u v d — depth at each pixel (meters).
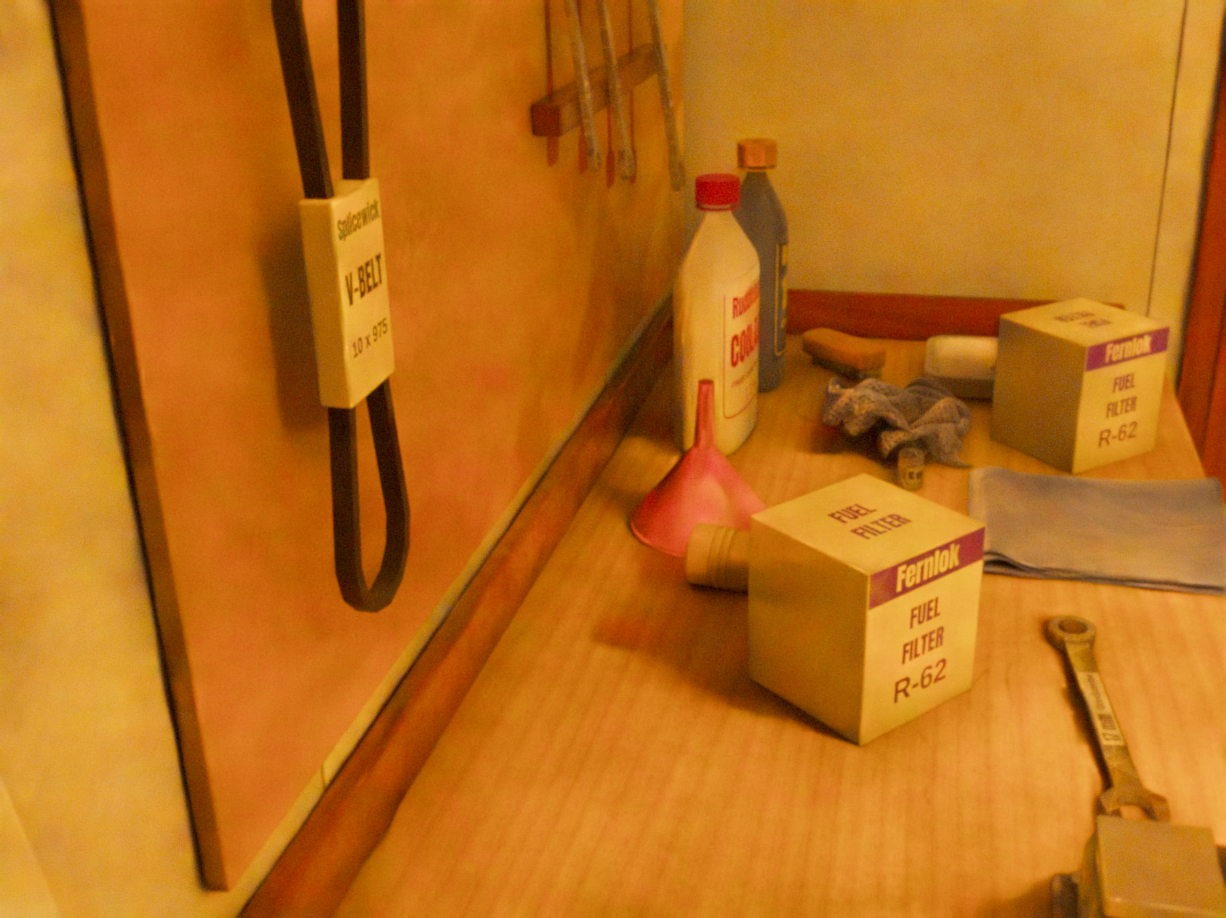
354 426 0.615
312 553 0.660
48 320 0.474
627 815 0.777
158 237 0.511
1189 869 0.615
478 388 0.884
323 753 0.688
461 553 0.874
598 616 0.986
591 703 0.883
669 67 1.400
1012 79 1.456
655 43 1.213
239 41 0.559
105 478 0.514
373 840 0.750
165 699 0.566
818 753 0.826
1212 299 1.484
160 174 0.509
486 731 0.857
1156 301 1.509
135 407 0.513
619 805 0.785
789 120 1.527
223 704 0.584
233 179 0.562
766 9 1.487
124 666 0.534
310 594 0.661
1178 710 0.857
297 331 0.629
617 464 1.237
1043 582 1.014
